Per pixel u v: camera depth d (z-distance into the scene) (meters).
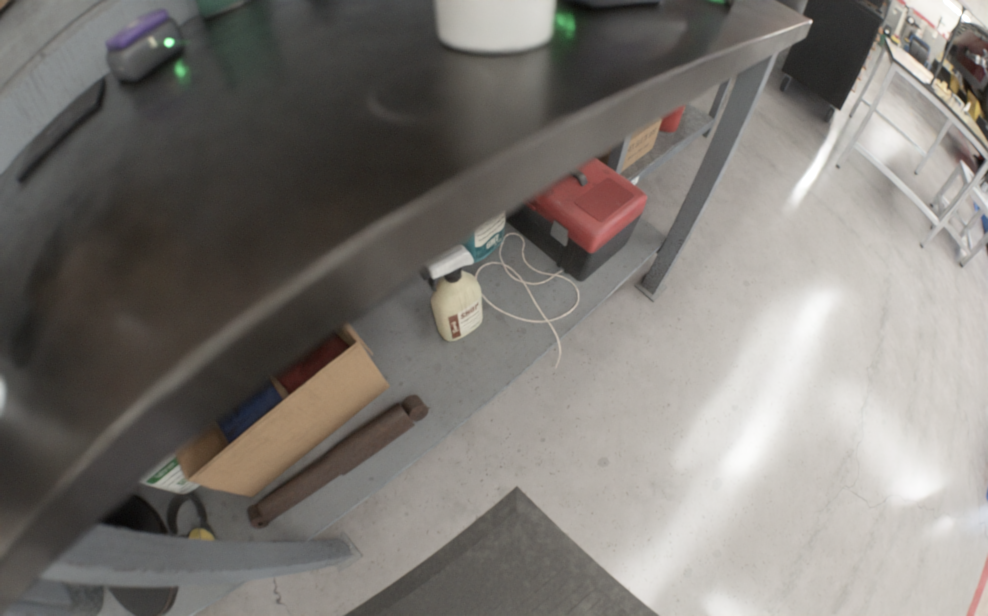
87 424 0.090
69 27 0.231
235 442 0.508
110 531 0.188
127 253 0.135
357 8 0.289
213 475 0.495
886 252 1.337
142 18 0.246
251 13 0.331
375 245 0.144
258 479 0.621
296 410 0.579
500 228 0.935
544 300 0.915
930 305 1.167
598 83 0.202
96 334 0.111
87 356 0.105
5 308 0.112
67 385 0.096
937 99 0.903
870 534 0.693
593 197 0.845
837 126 1.969
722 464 0.896
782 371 1.036
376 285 0.160
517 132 0.172
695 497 0.853
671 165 1.534
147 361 0.107
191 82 0.234
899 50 1.291
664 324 1.131
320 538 0.787
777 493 0.831
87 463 0.083
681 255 1.274
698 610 0.678
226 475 0.521
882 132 2.096
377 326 0.872
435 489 0.879
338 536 0.791
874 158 1.428
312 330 0.148
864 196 1.557
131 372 0.104
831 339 1.091
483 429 0.966
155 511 0.574
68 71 0.263
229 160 0.167
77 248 0.138
